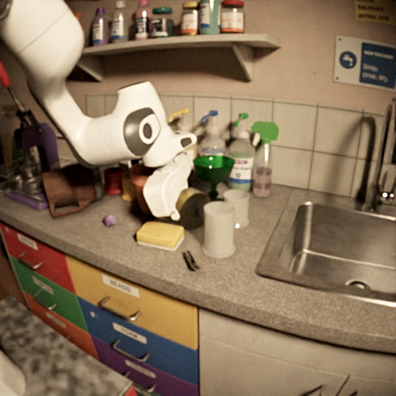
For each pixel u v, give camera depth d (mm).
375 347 432
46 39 335
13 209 853
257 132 906
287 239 742
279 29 868
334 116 890
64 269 828
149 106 576
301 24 832
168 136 631
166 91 1125
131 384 471
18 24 300
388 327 435
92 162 572
